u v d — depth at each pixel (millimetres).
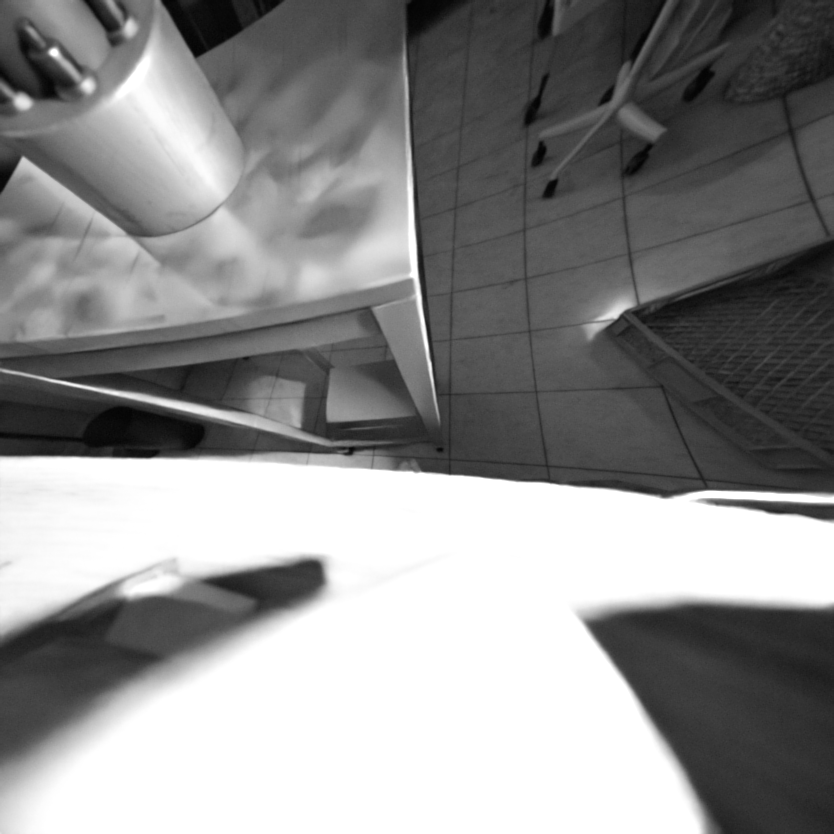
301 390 1183
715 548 78
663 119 1128
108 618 122
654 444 731
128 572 128
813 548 76
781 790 68
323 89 216
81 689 114
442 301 1140
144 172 186
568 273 1007
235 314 161
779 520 78
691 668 73
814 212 865
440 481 103
